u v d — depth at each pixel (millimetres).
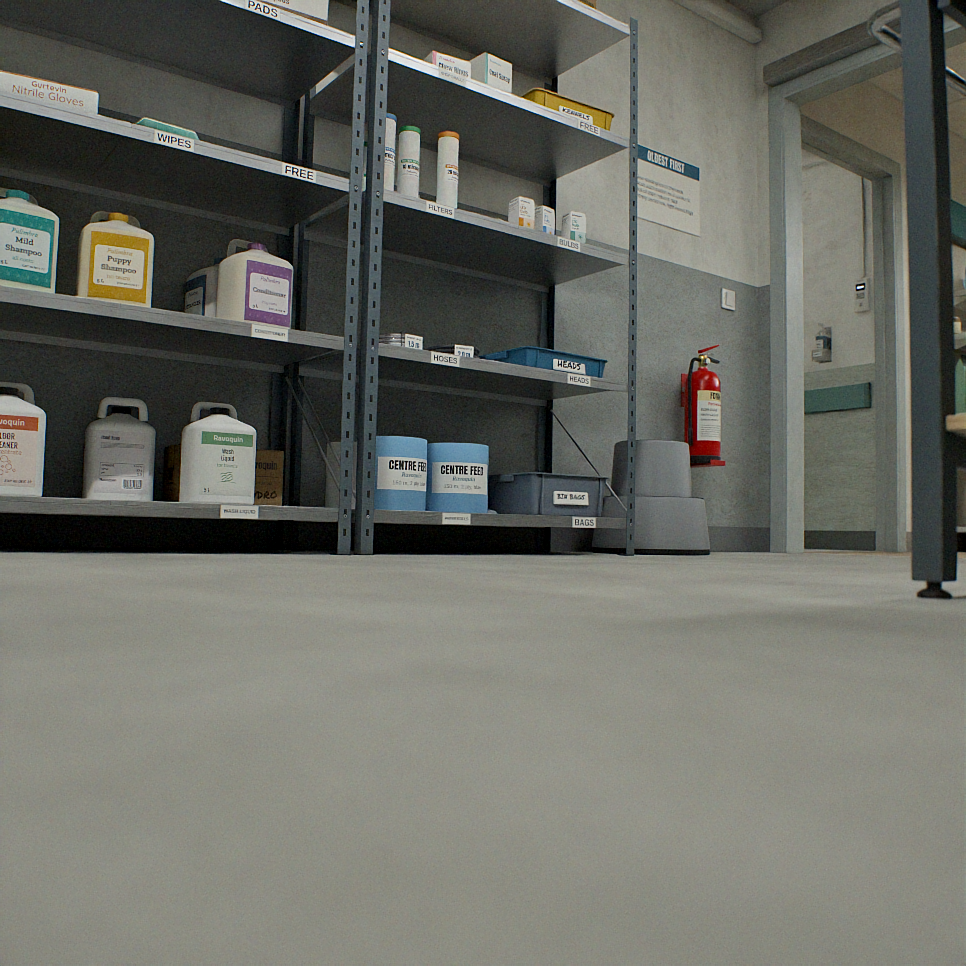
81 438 2411
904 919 166
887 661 522
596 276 3555
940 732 330
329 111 2854
